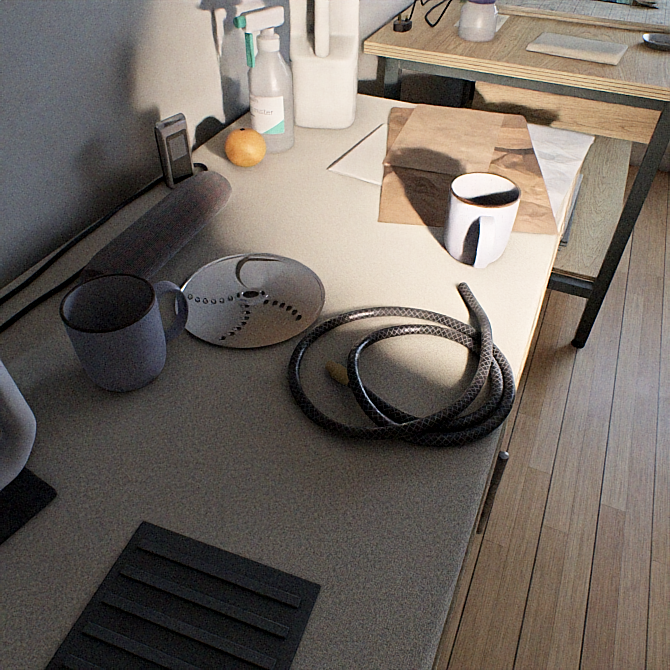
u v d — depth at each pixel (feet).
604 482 5.198
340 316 2.221
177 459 1.785
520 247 2.647
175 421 1.892
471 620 4.314
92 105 2.677
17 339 2.159
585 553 4.708
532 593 4.466
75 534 1.602
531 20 5.763
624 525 4.894
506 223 2.396
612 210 6.968
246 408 1.936
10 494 1.647
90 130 2.708
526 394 5.945
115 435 1.847
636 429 5.638
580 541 4.783
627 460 5.373
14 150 2.372
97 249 2.585
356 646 1.403
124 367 1.874
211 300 2.323
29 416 1.643
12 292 2.327
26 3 2.240
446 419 1.832
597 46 5.150
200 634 1.396
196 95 3.355
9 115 2.308
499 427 1.904
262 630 1.414
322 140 3.422
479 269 2.520
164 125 2.765
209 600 1.455
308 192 2.979
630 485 5.179
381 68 6.029
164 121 2.763
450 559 1.566
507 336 2.212
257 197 2.935
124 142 2.932
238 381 2.023
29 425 1.647
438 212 2.840
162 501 1.680
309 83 3.350
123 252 2.256
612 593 4.476
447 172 3.121
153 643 1.389
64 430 1.859
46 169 2.543
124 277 1.964
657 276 7.439
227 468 1.764
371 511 1.666
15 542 1.582
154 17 2.878
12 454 1.648
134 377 1.922
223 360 2.096
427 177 3.084
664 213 8.566
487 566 4.617
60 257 2.537
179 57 3.130
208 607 1.443
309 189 3.001
